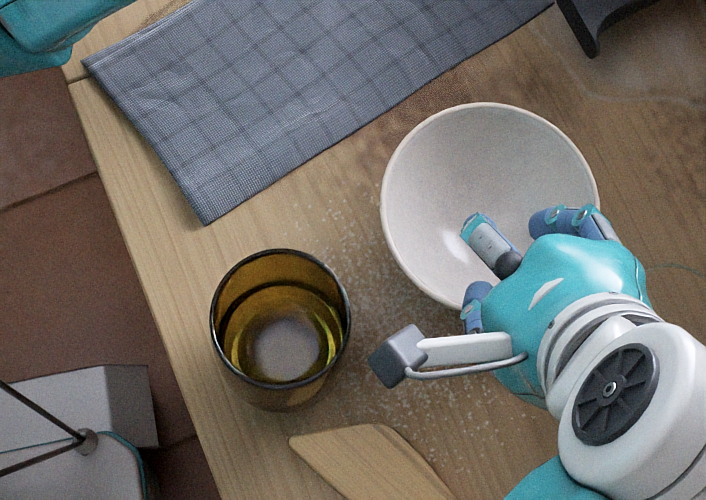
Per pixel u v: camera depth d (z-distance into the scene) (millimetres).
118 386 1438
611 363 431
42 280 1604
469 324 614
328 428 688
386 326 709
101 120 746
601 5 735
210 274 716
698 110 764
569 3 740
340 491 670
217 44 764
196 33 765
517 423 693
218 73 757
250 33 767
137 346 1579
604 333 459
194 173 732
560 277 517
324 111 748
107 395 1423
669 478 395
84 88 753
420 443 687
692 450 392
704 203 743
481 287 636
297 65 761
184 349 700
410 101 758
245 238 724
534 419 694
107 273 1611
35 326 1583
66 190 1648
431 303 715
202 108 749
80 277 1607
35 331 1581
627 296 498
